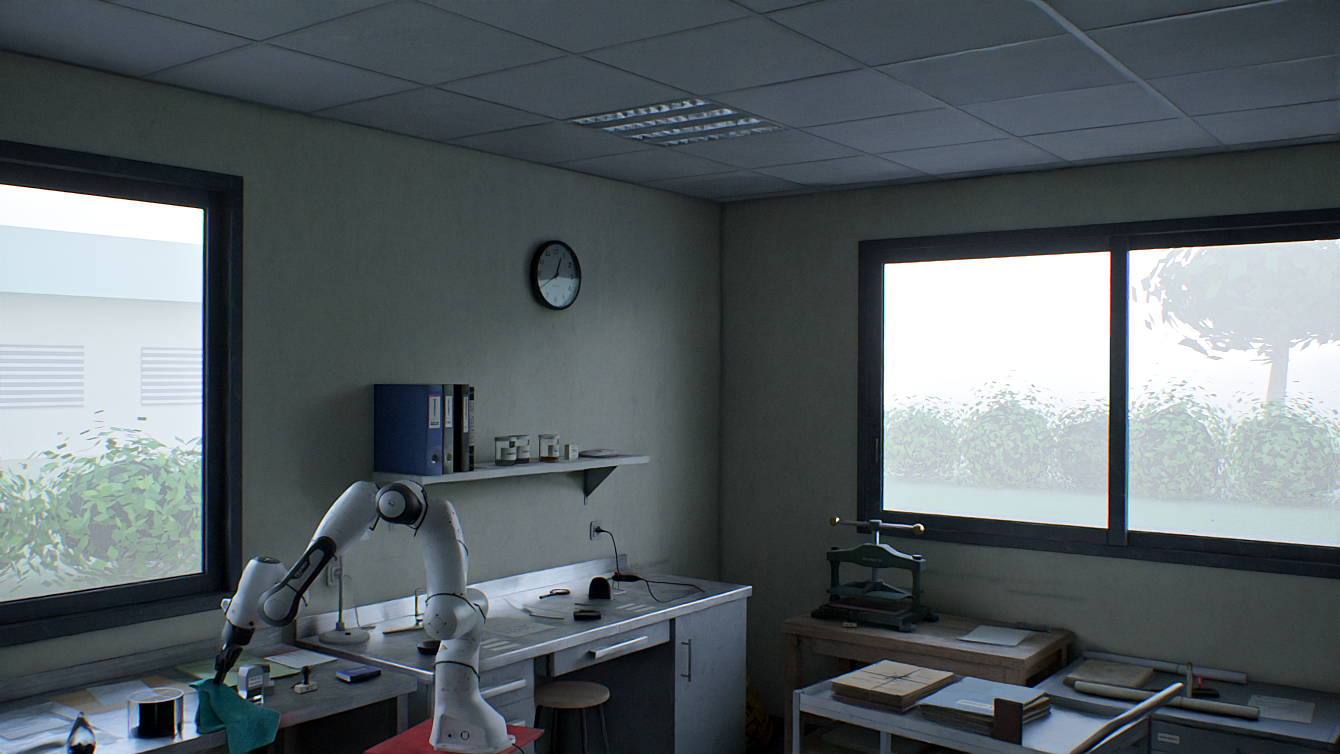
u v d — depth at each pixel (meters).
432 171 4.370
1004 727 2.939
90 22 2.874
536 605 4.468
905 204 5.325
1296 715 3.965
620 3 2.721
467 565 2.971
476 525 4.568
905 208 5.325
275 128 3.816
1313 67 3.234
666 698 4.507
